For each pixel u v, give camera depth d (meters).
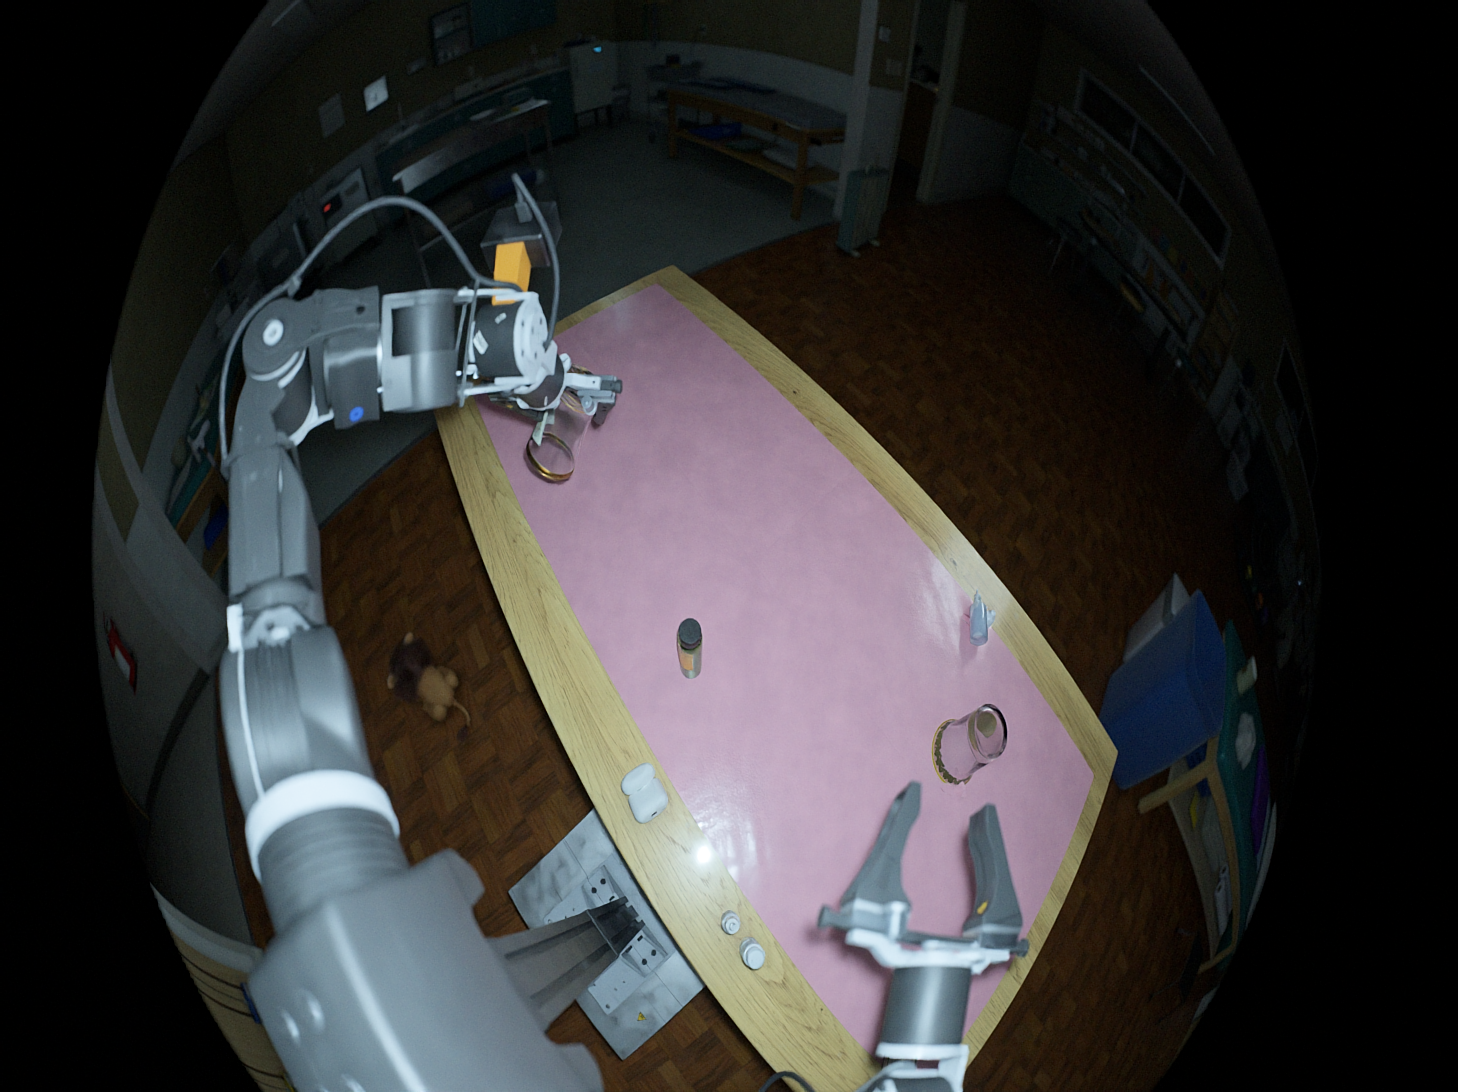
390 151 2.873
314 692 0.151
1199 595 0.840
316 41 1.309
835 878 0.489
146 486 0.531
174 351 0.887
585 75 3.859
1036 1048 0.689
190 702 1.020
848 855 0.502
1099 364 2.571
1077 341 2.680
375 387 0.251
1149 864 0.901
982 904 0.219
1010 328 2.553
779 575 0.694
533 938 0.269
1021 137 4.005
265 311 0.164
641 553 0.708
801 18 2.409
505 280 0.325
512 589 0.673
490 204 2.657
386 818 0.163
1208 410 2.872
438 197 3.705
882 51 2.030
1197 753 0.903
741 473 0.787
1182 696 0.761
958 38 2.204
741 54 3.076
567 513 0.742
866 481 0.787
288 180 2.240
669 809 0.533
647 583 0.684
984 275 2.936
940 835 0.505
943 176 3.469
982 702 0.592
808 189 3.422
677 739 0.576
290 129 1.837
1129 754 1.038
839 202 3.000
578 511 0.744
